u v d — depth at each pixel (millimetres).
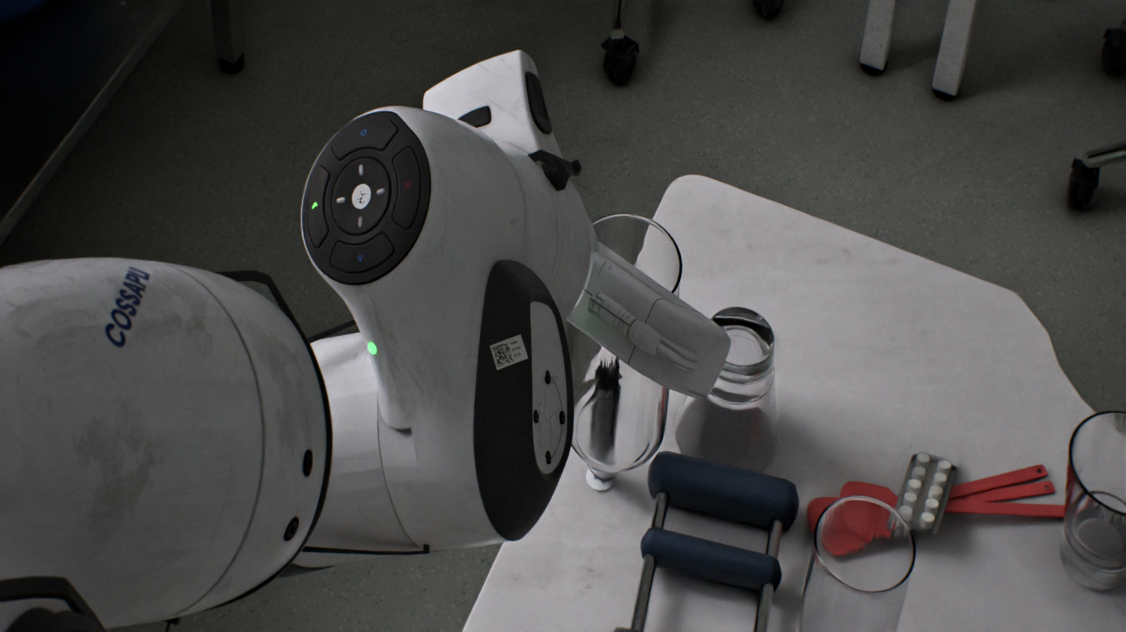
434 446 859
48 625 542
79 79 2513
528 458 866
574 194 988
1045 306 2656
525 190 931
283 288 2614
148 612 637
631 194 2756
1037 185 2804
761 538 1442
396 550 902
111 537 588
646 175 2781
